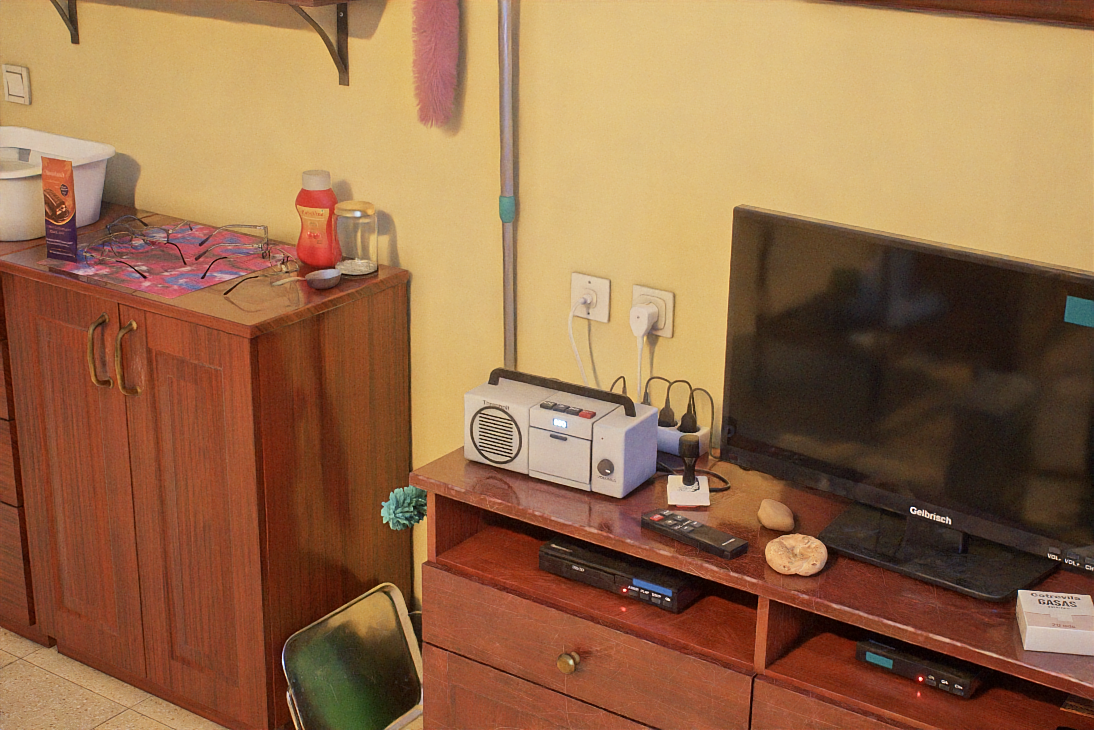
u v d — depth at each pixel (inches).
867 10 99.44
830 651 98.67
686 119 108.62
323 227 124.01
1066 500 90.41
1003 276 89.28
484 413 106.98
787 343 98.84
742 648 98.84
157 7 133.88
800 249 96.61
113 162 142.03
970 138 97.94
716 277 110.58
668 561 97.03
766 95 104.82
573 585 106.06
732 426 102.91
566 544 107.49
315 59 125.69
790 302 97.97
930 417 94.23
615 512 102.02
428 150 121.78
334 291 119.77
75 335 124.07
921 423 94.68
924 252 91.81
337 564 125.92
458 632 109.17
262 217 133.52
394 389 127.26
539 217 117.64
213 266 124.80
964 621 89.69
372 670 128.88
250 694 123.33
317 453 121.27
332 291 119.76
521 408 105.38
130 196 141.97
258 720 123.63
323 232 124.13
